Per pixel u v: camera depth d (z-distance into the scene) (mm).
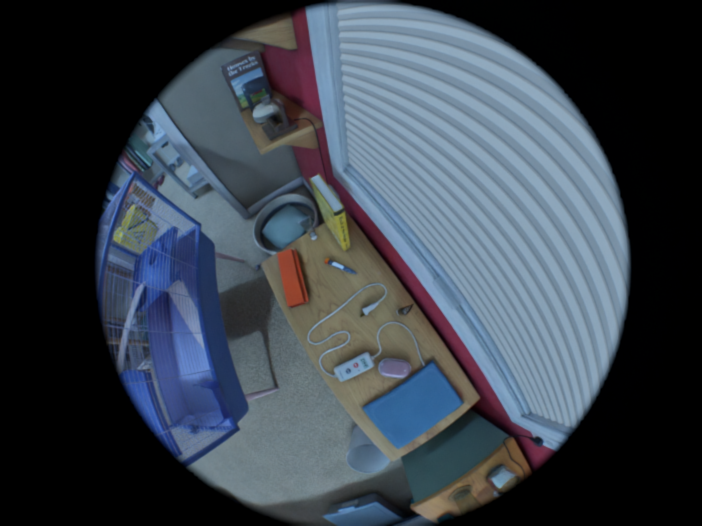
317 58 203
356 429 751
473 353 381
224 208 1281
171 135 412
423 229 363
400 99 191
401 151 274
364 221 630
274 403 840
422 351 530
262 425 782
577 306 118
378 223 491
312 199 1267
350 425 807
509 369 301
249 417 794
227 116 561
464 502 218
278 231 1094
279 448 731
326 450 745
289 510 494
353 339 546
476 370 443
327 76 233
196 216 1276
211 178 773
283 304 581
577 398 115
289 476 649
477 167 173
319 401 855
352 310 575
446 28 64
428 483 333
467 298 344
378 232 571
